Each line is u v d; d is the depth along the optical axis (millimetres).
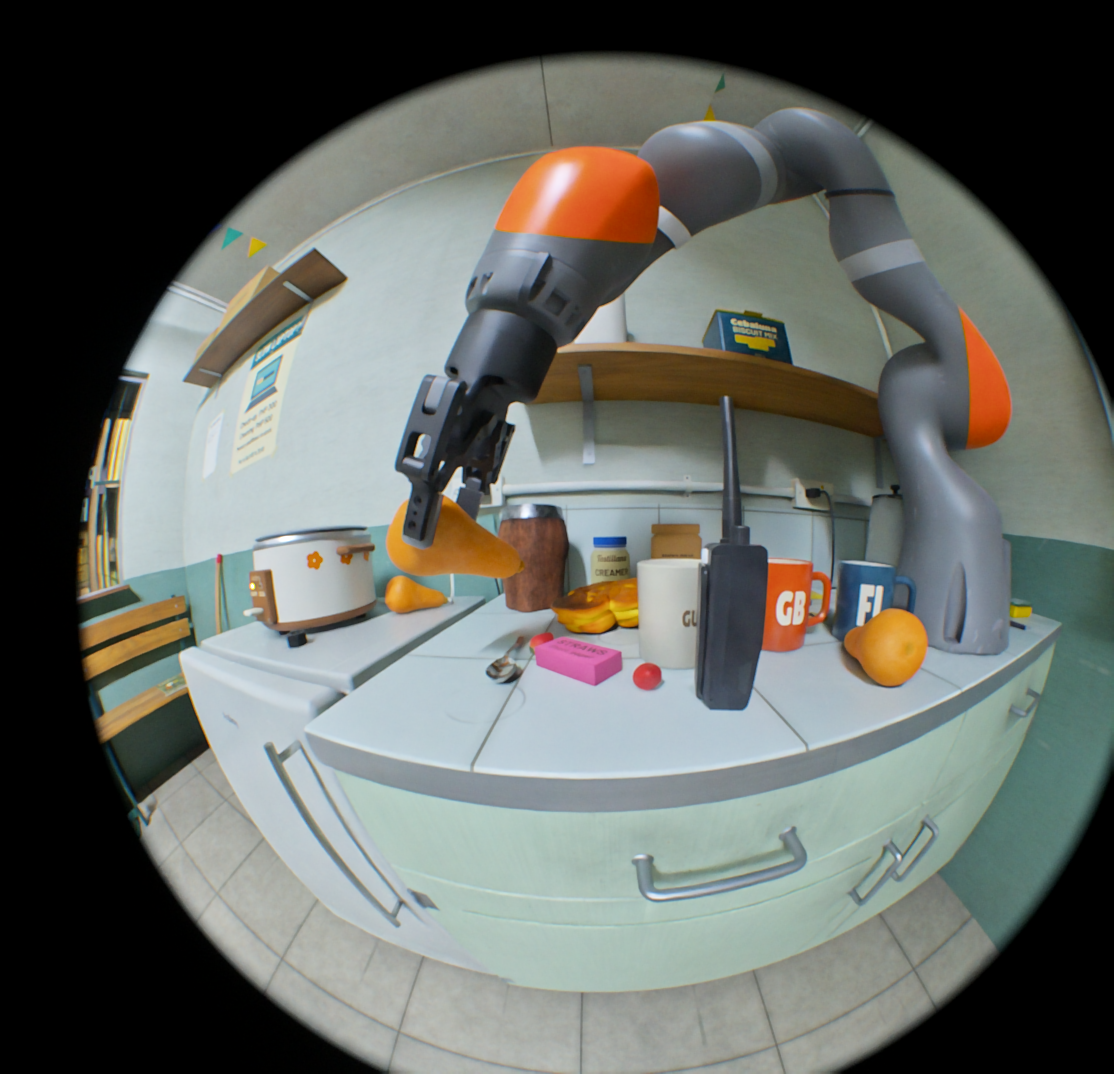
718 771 154
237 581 671
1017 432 248
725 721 196
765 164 79
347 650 309
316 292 468
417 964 284
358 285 518
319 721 161
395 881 225
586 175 89
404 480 656
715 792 157
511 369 167
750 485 663
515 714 212
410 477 152
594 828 172
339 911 283
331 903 275
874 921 306
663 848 178
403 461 144
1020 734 220
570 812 169
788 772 158
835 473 677
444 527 200
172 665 483
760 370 450
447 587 702
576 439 656
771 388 514
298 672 243
